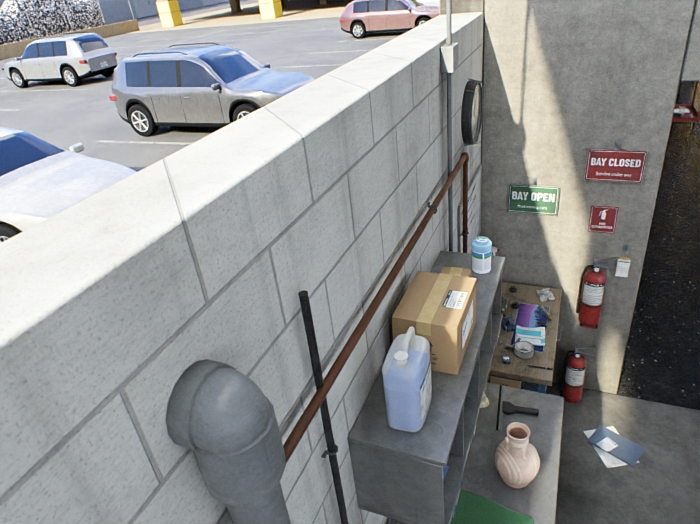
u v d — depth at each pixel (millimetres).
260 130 1183
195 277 832
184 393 800
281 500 946
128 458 738
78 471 660
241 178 928
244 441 800
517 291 3465
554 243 3344
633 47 2657
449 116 2226
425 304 1750
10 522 582
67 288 638
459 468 1781
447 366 1720
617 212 3094
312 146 1156
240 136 1157
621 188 3020
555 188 3140
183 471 855
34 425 597
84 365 652
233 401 800
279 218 1056
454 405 1611
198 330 853
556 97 2912
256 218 978
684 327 4276
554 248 3361
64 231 794
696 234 5521
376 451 1525
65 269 683
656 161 2878
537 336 3043
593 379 3742
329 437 1330
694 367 3882
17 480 584
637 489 3087
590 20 2671
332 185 1273
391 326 1853
